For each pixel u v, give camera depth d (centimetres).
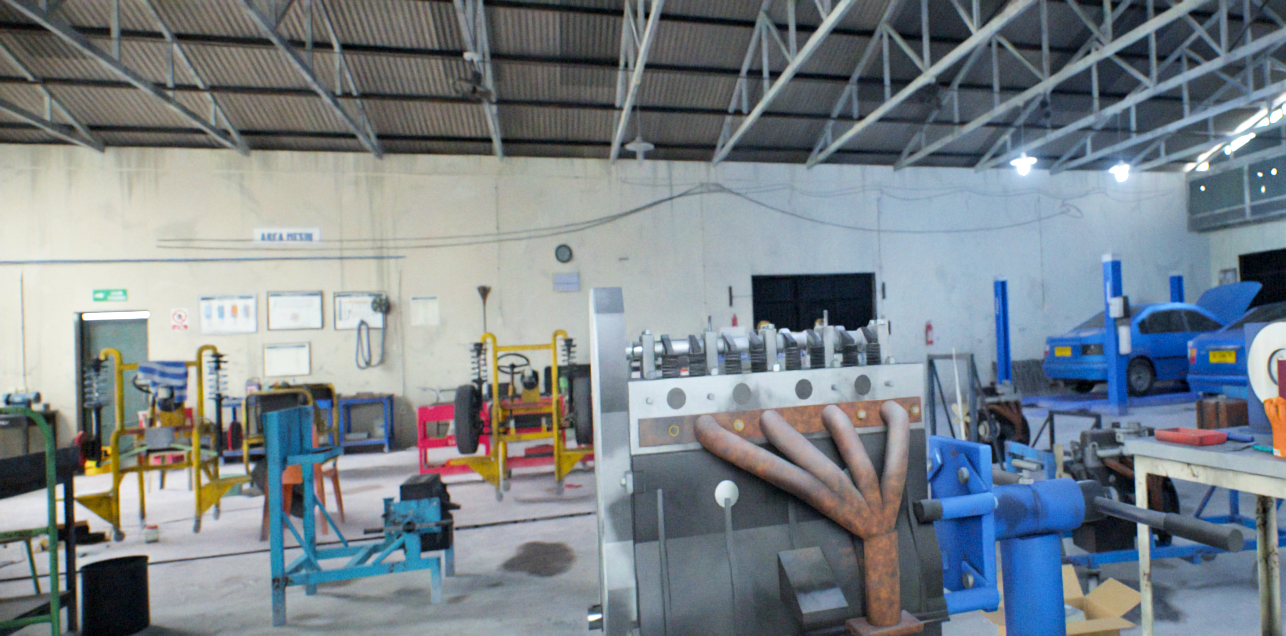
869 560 101.3
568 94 1214.3
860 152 1493.4
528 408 795.1
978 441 623.2
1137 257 1739.7
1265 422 258.0
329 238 1238.6
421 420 837.6
